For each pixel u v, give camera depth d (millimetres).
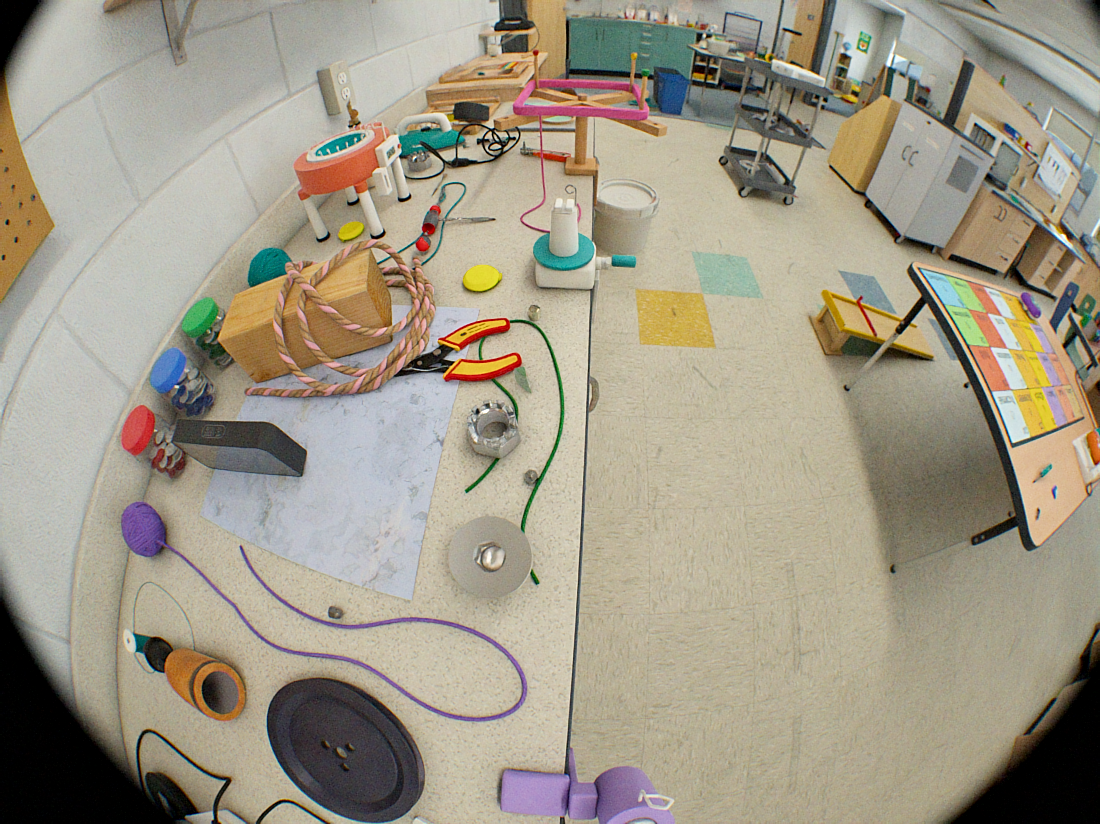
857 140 2258
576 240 447
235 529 255
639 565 876
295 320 338
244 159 447
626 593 827
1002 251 1653
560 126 864
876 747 349
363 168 481
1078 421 384
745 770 438
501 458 336
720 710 586
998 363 562
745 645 703
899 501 908
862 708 476
